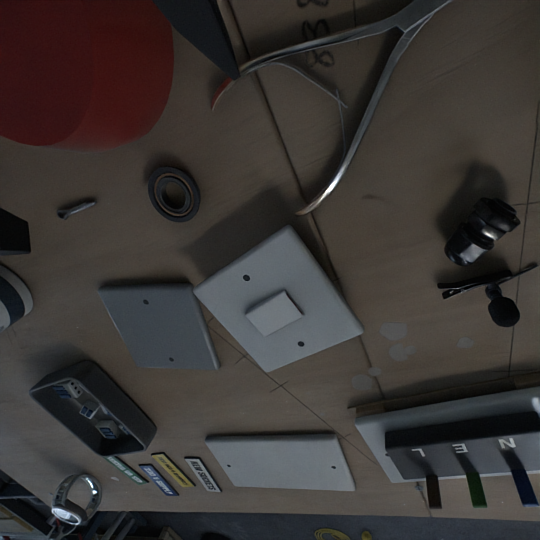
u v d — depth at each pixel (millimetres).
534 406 232
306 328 231
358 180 193
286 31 164
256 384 311
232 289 227
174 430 386
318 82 172
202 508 484
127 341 306
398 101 169
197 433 379
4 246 97
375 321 244
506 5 144
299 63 170
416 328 239
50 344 348
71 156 226
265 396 317
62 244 270
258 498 430
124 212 240
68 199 245
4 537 2370
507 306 182
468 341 235
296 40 165
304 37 164
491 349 235
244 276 219
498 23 147
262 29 166
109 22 141
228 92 184
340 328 224
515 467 245
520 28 147
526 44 149
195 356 296
